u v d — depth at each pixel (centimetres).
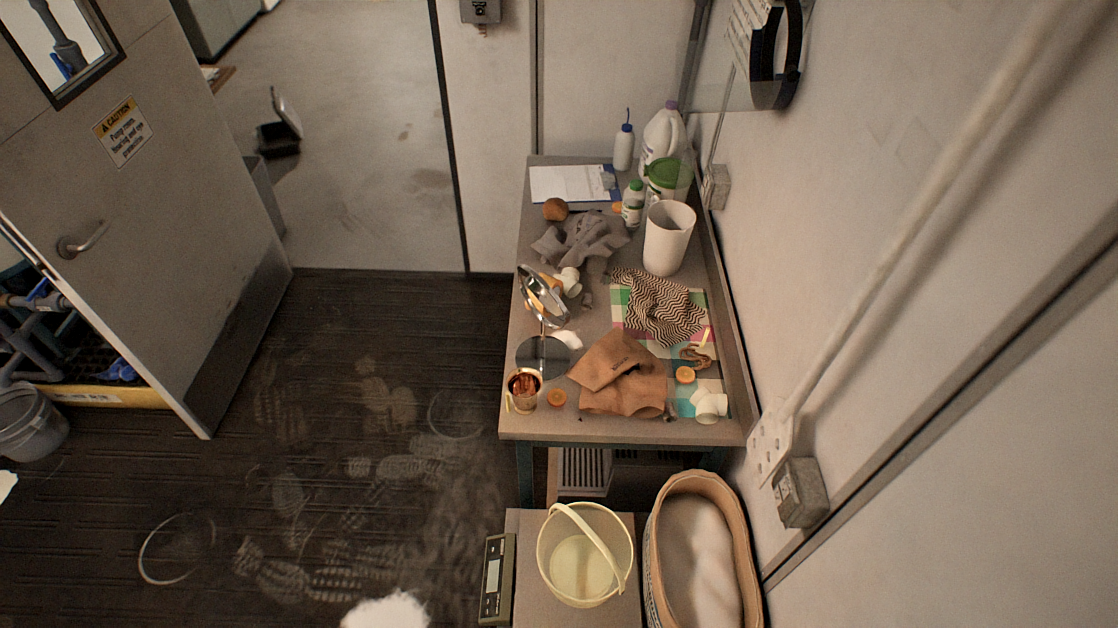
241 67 443.0
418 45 474.7
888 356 81.6
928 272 73.2
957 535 66.5
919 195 65.6
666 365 149.2
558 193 197.7
